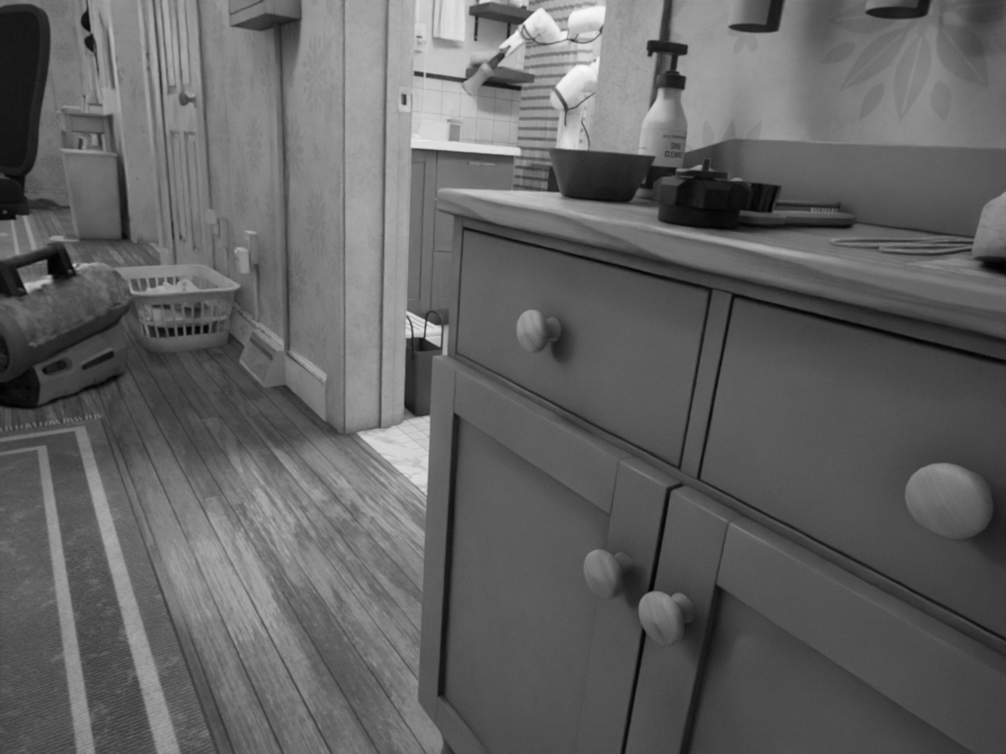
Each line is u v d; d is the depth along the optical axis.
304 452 1.840
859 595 0.381
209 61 2.646
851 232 0.549
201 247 3.196
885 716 0.386
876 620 0.375
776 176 0.730
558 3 3.241
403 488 1.689
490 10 3.159
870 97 0.674
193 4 2.681
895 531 0.379
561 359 0.599
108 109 5.135
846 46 0.687
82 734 0.940
